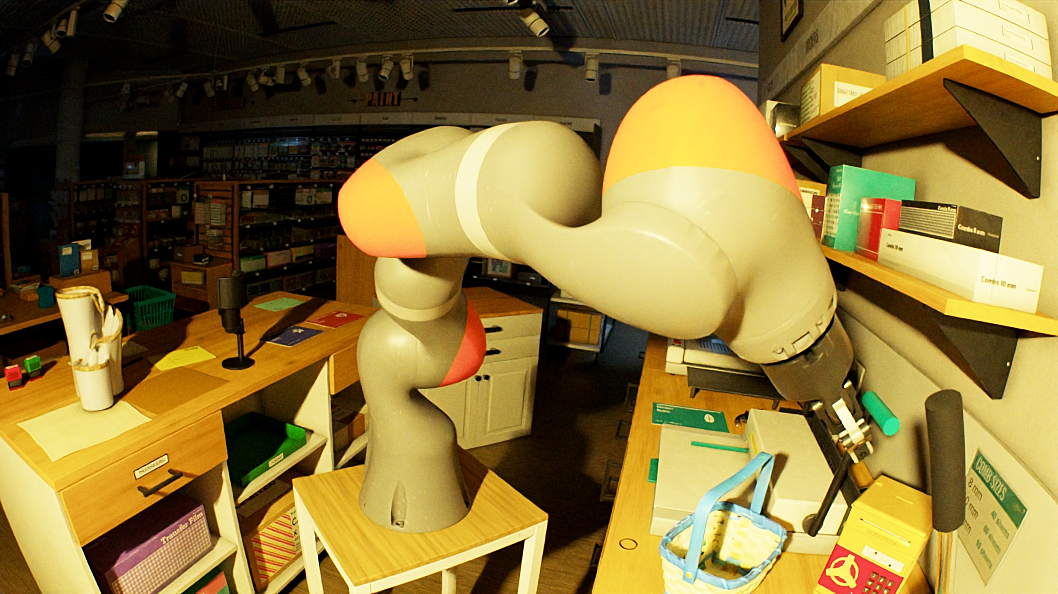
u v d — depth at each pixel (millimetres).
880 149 1261
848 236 1060
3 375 2258
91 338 1077
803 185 1696
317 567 1150
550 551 2069
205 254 4556
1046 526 370
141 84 8206
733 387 1502
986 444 591
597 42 6493
